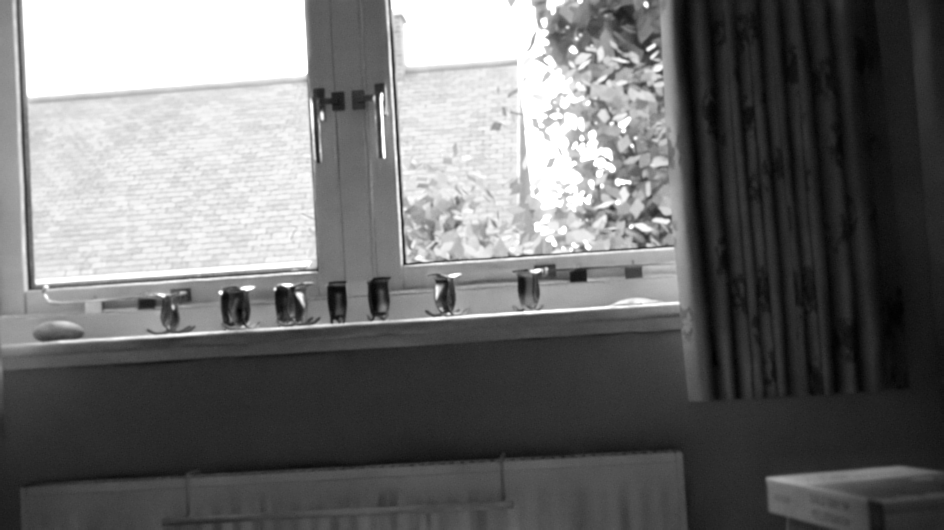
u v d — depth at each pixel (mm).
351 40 2456
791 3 2084
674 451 2141
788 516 1160
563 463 2125
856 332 2069
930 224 2155
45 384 2302
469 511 2141
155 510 2185
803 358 2053
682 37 2105
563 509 2125
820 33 2078
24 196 2532
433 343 2233
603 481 2119
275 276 2462
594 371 2217
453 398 2236
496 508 2047
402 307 2419
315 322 2286
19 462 2298
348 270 2432
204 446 2270
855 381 2045
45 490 2200
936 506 1002
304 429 2256
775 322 2062
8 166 2521
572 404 2217
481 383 2233
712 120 2094
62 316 2477
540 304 2396
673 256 2398
